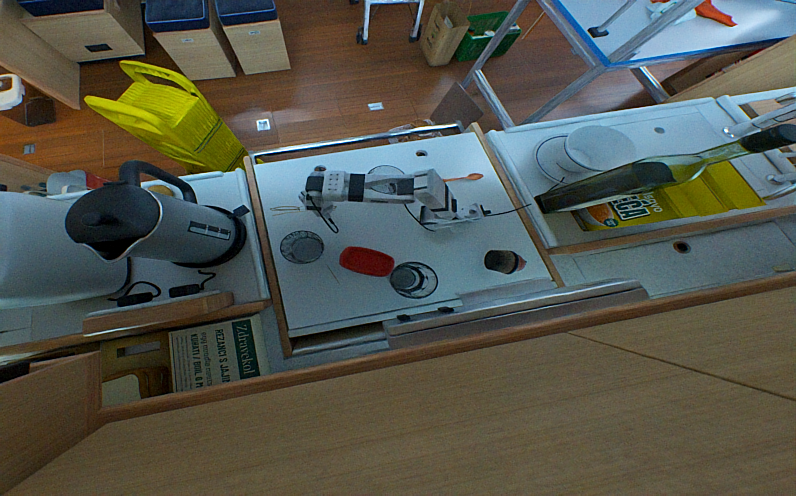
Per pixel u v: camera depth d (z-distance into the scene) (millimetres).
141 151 1582
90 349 423
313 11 1957
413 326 306
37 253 337
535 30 1906
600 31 909
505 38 1676
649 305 278
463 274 485
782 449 106
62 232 376
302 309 465
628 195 382
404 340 302
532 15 1954
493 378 197
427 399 184
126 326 359
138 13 1813
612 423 134
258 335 423
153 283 477
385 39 1873
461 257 495
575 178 539
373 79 1760
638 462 111
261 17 1388
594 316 275
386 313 463
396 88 1737
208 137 984
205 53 1543
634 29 929
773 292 267
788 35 923
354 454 144
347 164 555
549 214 521
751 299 259
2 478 176
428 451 137
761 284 285
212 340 403
